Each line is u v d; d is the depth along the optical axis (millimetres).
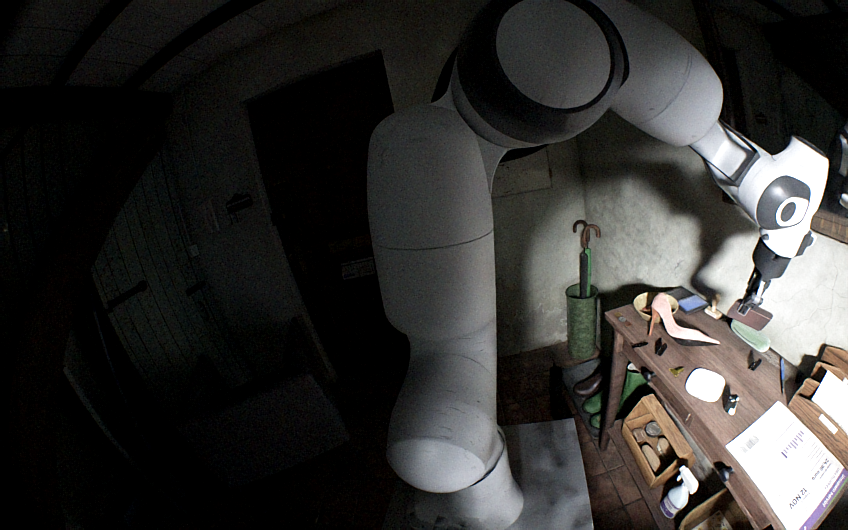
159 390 1061
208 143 1441
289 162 1612
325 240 1769
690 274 849
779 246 268
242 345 1910
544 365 1807
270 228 1653
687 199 801
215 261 1692
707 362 553
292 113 1520
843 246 235
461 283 227
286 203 1682
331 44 1330
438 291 225
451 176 204
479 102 158
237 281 1745
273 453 954
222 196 1558
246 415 890
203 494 983
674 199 872
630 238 1240
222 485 1084
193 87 1304
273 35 1270
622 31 163
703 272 776
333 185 1667
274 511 982
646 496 677
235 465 853
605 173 1341
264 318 1838
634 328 786
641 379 1103
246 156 1496
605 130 1224
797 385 327
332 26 1292
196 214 1579
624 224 1271
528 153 253
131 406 1058
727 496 463
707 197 702
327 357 2033
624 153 1127
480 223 226
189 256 1589
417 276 221
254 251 1684
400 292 232
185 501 888
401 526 400
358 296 1904
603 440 1062
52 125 602
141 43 656
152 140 1248
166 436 1126
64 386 503
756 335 501
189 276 1565
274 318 1839
